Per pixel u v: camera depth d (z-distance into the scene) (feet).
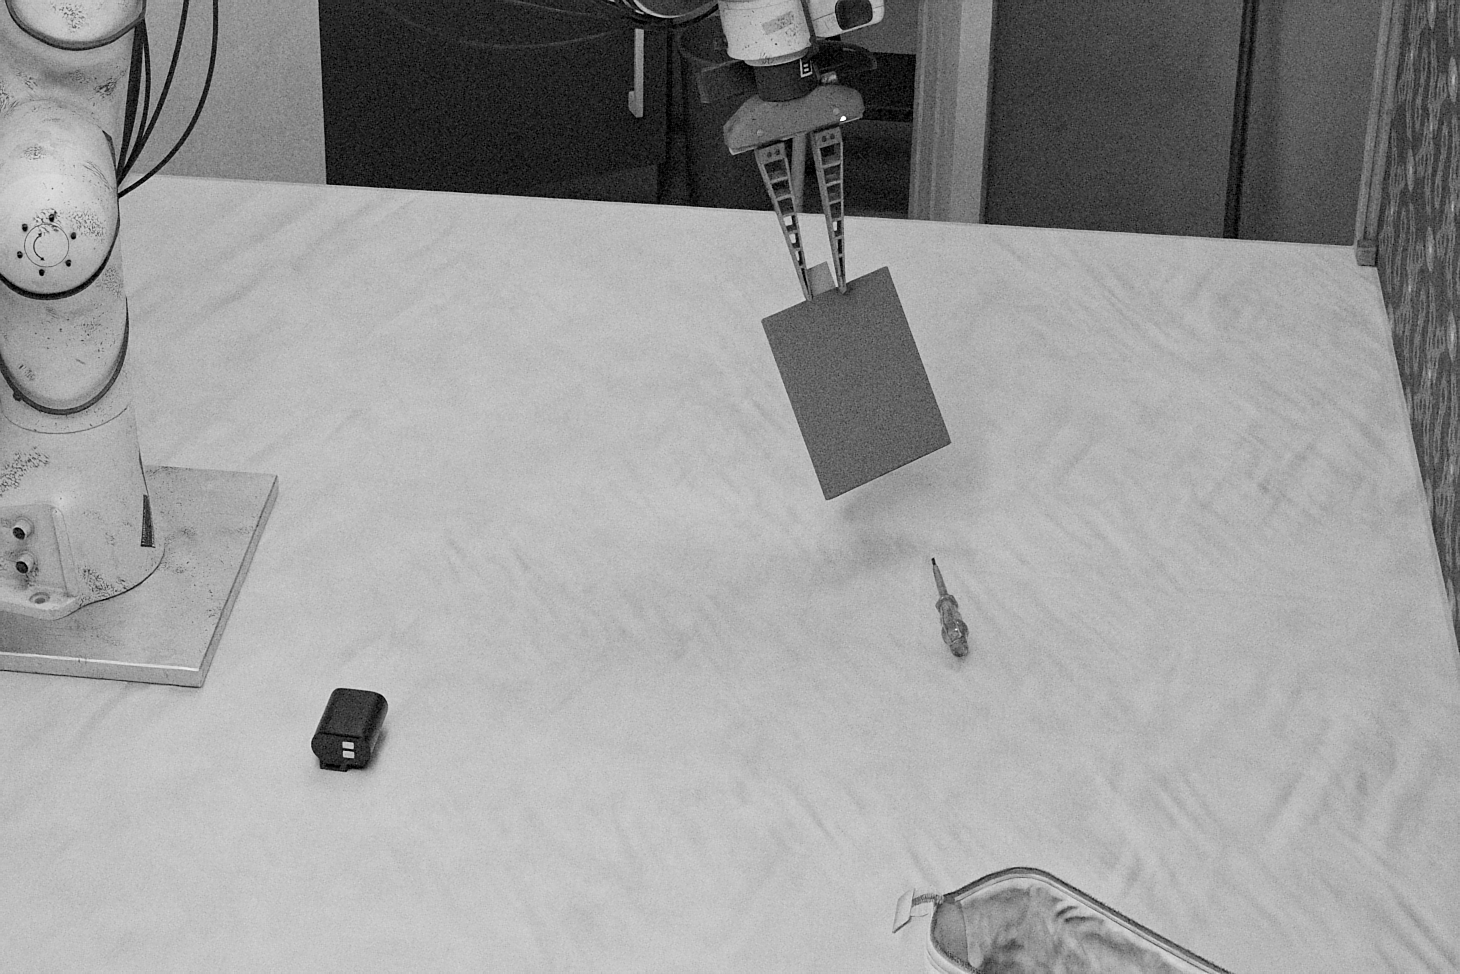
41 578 7.986
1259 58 13.269
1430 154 8.633
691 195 16.240
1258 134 13.424
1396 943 6.809
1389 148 9.423
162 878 7.100
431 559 8.239
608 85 11.688
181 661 7.753
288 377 9.112
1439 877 7.002
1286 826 7.173
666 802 7.302
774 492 8.494
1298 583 8.049
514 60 11.504
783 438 8.744
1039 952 6.289
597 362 9.149
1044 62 13.463
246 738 7.561
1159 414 8.814
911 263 9.652
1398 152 9.234
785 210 8.060
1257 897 6.954
